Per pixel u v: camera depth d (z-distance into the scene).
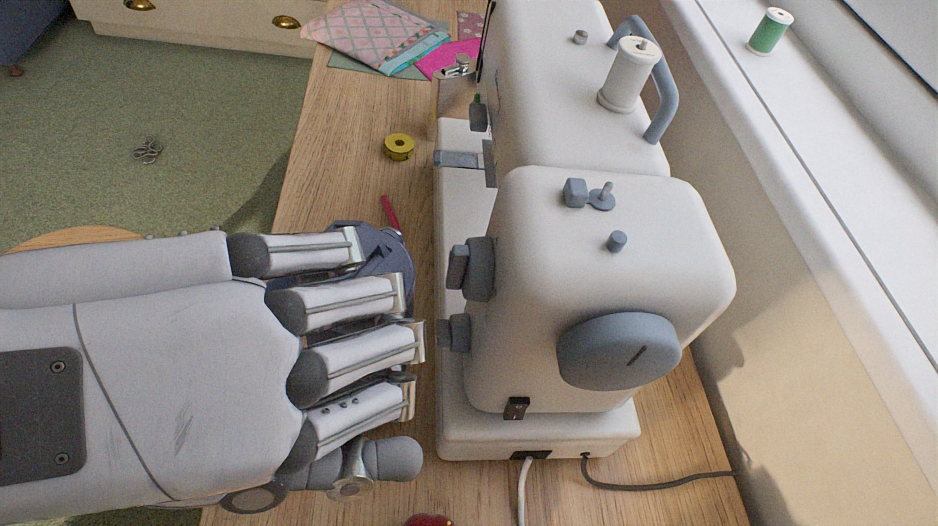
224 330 0.148
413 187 0.678
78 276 0.141
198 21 1.843
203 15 1.827
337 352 0.177
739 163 0.563
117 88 1.750
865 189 0.463
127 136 1.625
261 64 1.968
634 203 0.312
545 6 0.452
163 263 0.149
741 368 0.542
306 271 0.188
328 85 0.779
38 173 1.479
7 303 0.135
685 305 0.289
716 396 0.580
